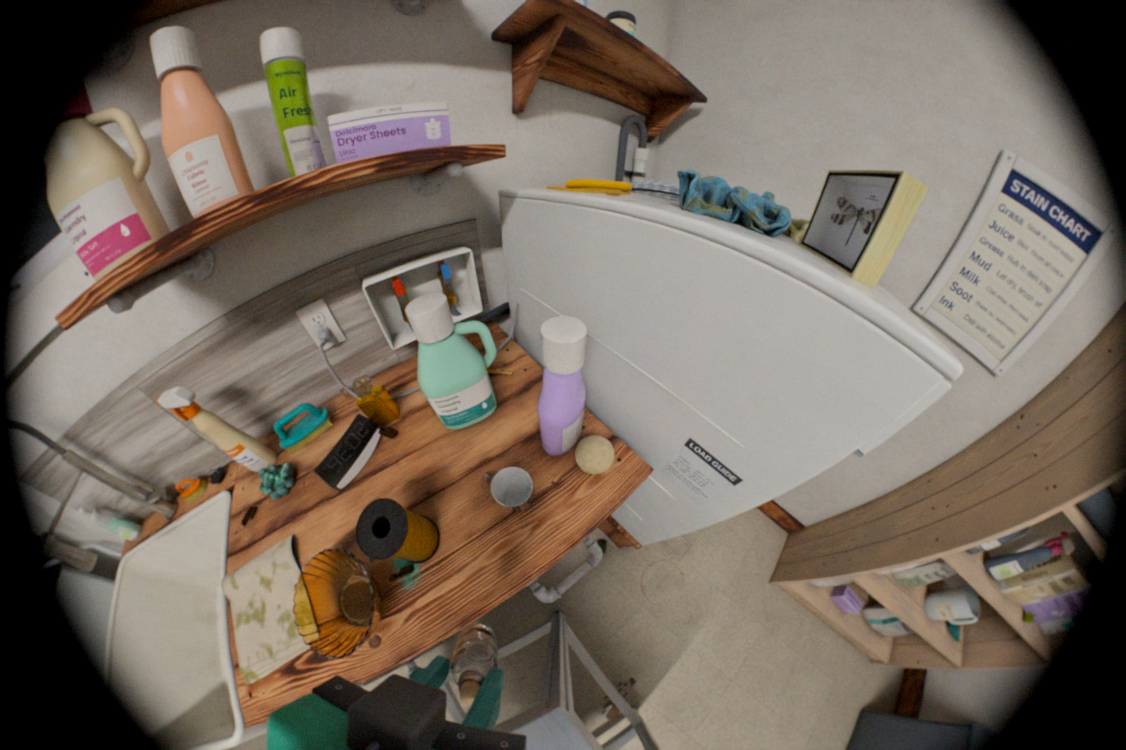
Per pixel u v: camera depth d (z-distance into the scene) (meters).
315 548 0.213
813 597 0.543
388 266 0.418
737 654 0.503
